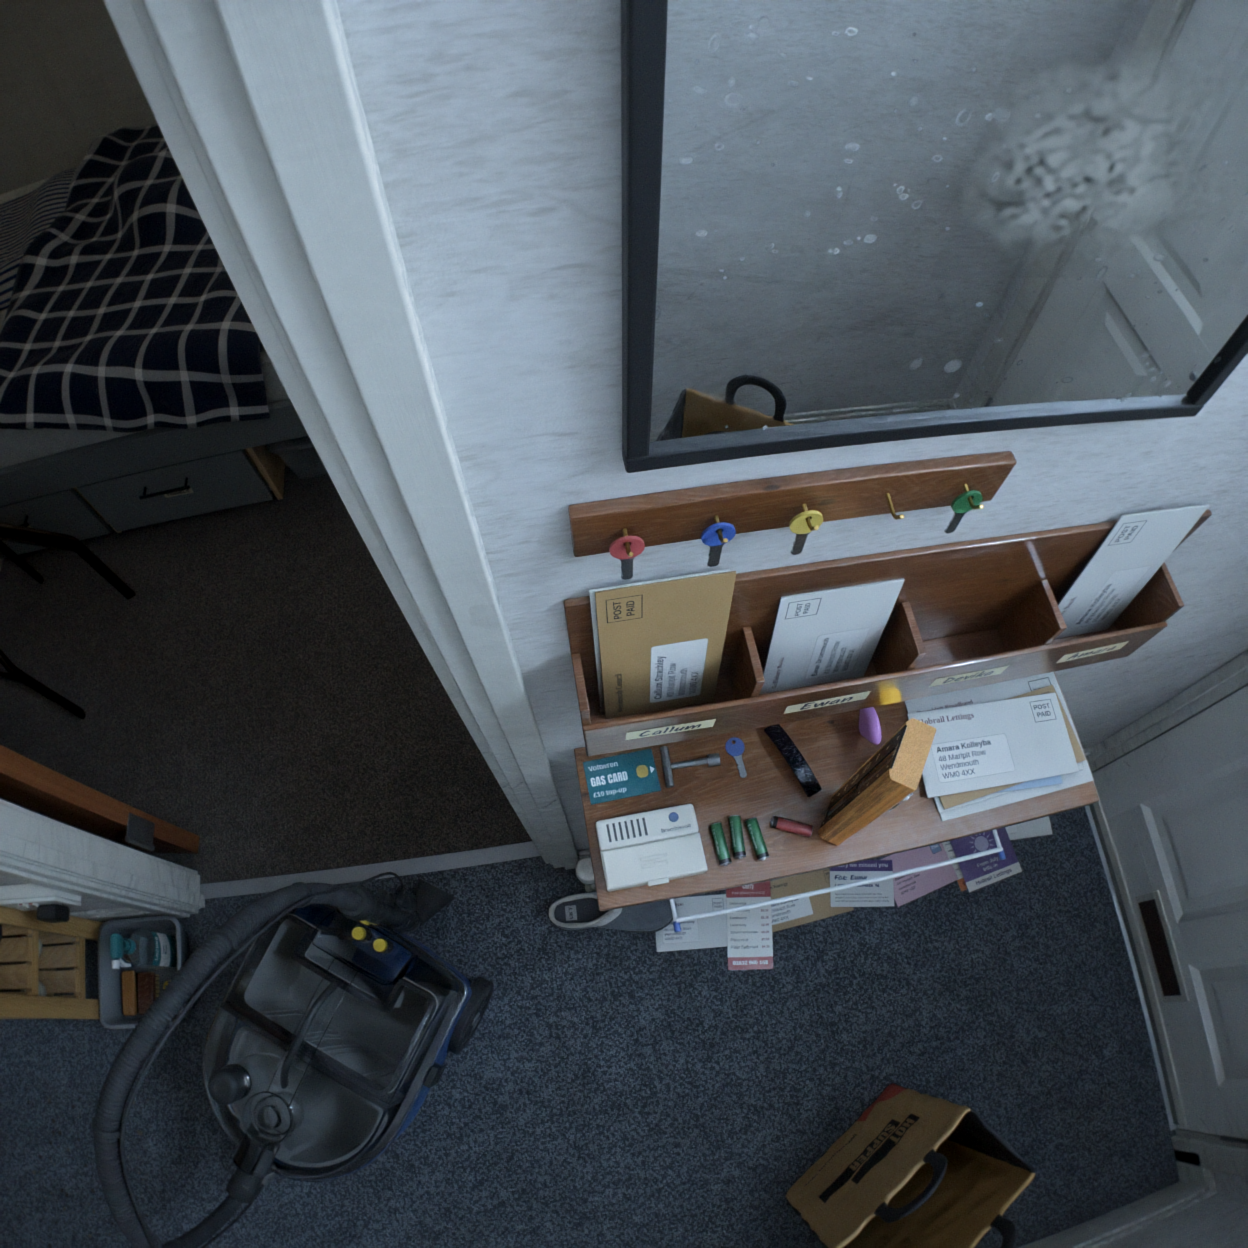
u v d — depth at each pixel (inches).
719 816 36.64
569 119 10.54
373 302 12.24
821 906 66.25
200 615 78.78
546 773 39.06
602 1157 58.13
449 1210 56.25
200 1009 62.69
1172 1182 54.35
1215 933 52.13
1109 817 66.00
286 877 67.63
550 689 30.94
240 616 78.65
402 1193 56.76
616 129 10.81
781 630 27.63
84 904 58.96
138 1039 29.43
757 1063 61.06
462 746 72.77
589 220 12.31
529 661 28.19
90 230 71.79
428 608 22.59
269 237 10.94
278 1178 56.91
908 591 27.37
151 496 75.54
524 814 49.23
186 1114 58.81
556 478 18.77
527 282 13.31
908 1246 46.90
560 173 11.39
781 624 27.31
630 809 36.84
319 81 8.65
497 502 19.24
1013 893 66.16
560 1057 61.55
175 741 73.07
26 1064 59.73
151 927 64.16
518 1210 56.32
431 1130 58.99
